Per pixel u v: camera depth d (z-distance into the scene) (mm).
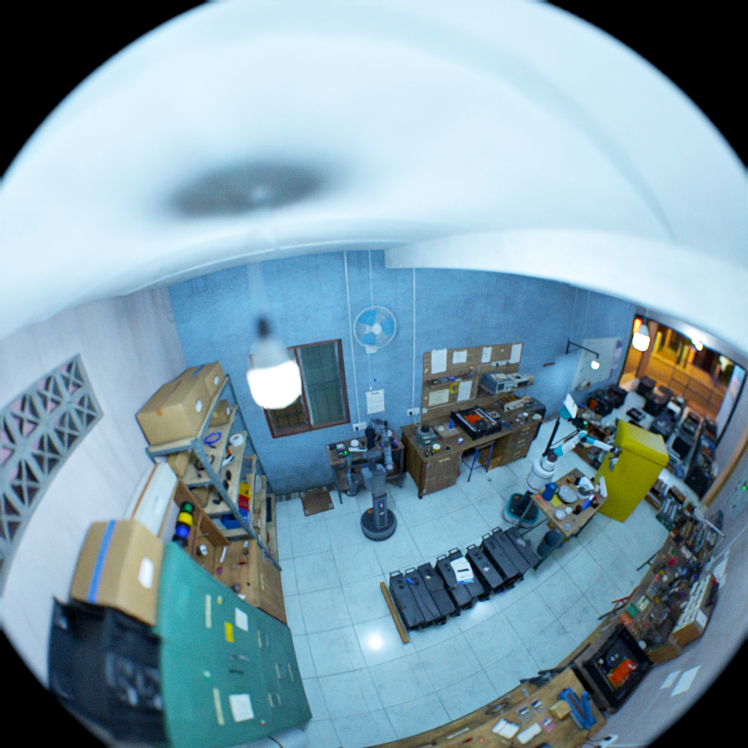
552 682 653
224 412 2192
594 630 1120
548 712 441
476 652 1497
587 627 1310
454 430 3251
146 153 104
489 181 378
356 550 2720
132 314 1231
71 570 330
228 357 2367
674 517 1754
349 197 550
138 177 141
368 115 173
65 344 574
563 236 645
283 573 2403
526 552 2013
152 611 482
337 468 3567
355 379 2963
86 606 276
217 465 1711
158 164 142
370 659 1556
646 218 232
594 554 2077
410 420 3559
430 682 1290
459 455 3159
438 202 602
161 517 1072
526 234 808
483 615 1849
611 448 1823
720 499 1001
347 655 1592
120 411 1073
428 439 3065
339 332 2651
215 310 2094
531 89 69
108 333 961
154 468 1237
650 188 126
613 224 376
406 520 3084
